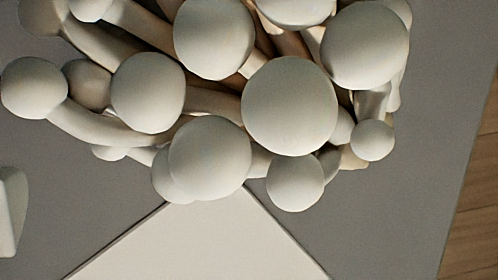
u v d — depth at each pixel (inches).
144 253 9.31
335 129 6.29
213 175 5.76
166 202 9.01
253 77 5.63
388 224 10.65
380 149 6.15
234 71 5.71
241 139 5.83
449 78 9.46
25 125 7.80
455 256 62.27
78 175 8.38
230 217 9.46
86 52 6.15
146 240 9.20
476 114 9.99
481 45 9.33
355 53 5.53
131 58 5.86
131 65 5.79
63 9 6.06
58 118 5.98
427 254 11.35
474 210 59.68
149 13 6.08
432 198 10.66
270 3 5.43
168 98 5.73
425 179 10.38
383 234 10.74
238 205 9.39
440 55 9.19
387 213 10.51
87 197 8.59
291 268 10.40
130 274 9.43
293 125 5.42
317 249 10.44
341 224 10.31
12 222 4.01
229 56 5.54
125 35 6.67
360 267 10.98
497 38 9.35
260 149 6.43
